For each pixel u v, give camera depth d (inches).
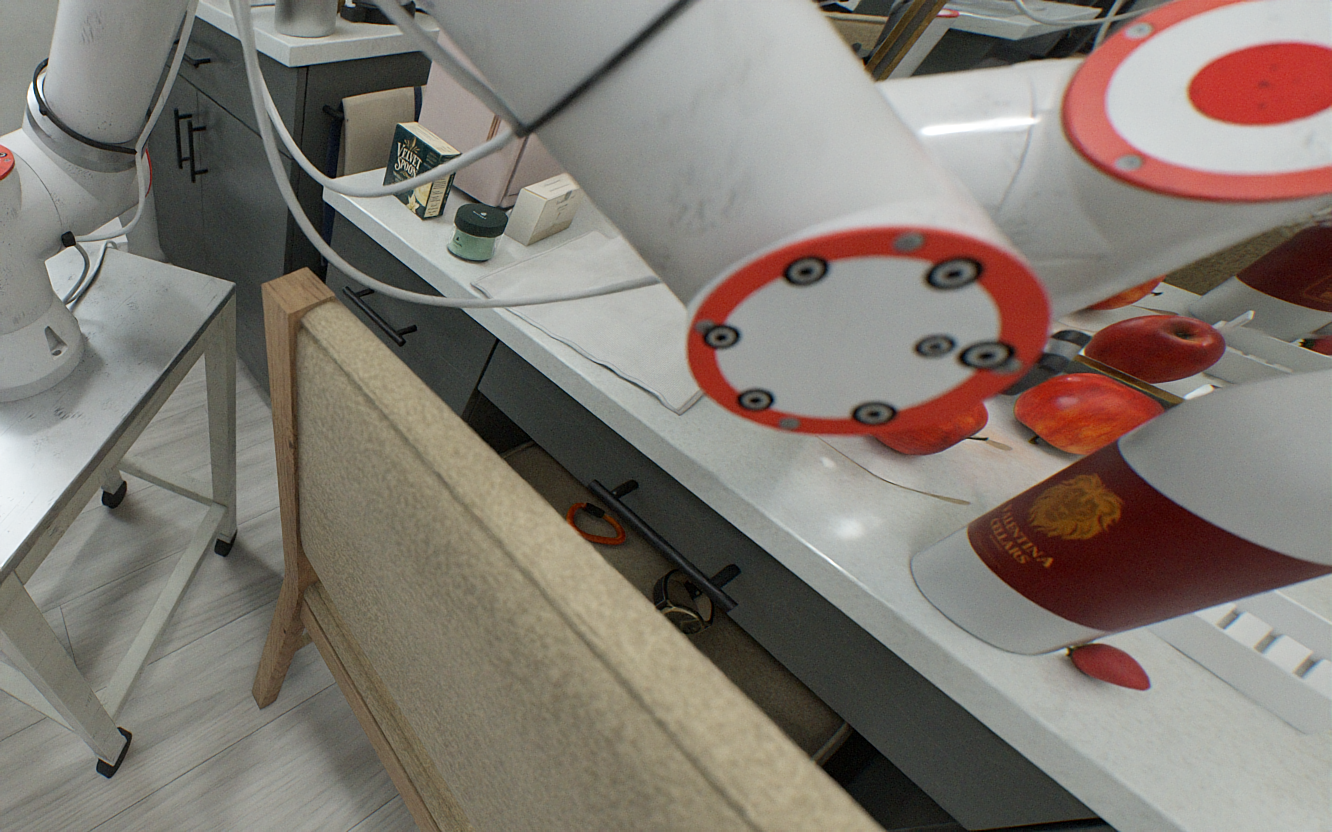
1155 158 7.11
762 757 6.69
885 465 17.84
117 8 15.31
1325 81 6.57
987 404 20.00
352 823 34.38
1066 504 12.09
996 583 13.19
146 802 34.84
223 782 35.69
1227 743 12.38
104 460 20.83
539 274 24.51
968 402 6.57
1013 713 12.99
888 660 15.49
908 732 15.61
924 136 8.45
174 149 57.63
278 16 33.31
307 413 14.73
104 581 45.09
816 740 21.96
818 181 6.37
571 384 21.10
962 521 16.39
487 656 10.21
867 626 15.04
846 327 6.73
